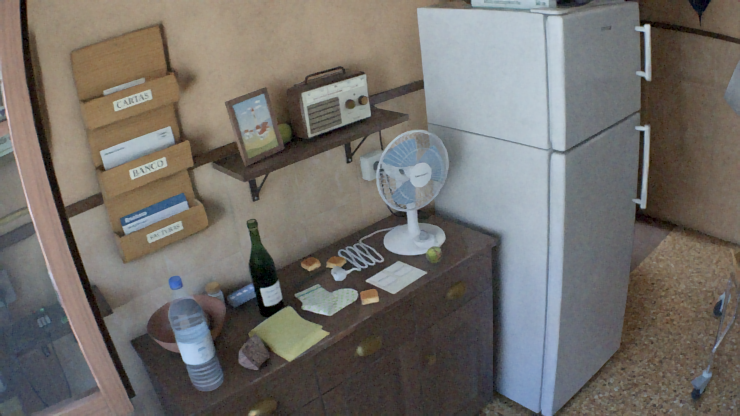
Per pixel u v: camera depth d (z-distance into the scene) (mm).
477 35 1873
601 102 1873
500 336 2311
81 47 1366
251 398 1476
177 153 1560
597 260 2129
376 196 2201
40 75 1303
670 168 3518
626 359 2544
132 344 1633
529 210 1972
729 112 3031
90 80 1392
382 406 1839
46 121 1350
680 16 3067
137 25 1459
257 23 1705
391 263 1924
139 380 1714
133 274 1632
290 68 1824
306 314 1709
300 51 1831
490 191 2084
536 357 2188
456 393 2103
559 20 1617
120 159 1498
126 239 1514
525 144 1890
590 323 2239
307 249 2047
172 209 1643
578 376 2310
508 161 1969
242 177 1585
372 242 2069
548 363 2147
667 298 2911
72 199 1454
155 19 1490
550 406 2218
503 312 2249
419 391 1946
